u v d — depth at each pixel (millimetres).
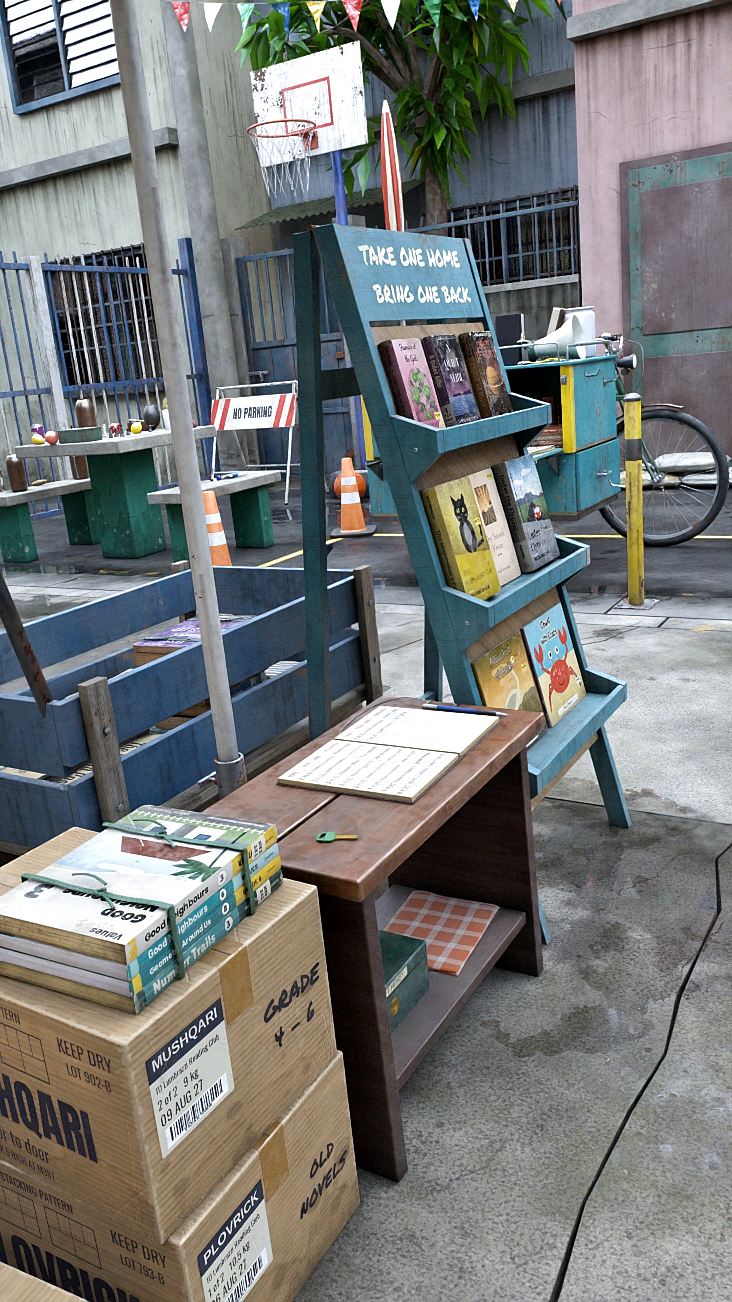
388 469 1646
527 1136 1333
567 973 1668
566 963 1695
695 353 6668
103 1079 919
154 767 1677
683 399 6783
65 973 950
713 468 6451
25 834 1630
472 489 1758
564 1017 1560
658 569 4447
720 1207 1197
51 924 949
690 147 6392
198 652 1753
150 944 934
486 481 1868
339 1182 1203
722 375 6613
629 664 3203
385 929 1626
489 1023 1563
